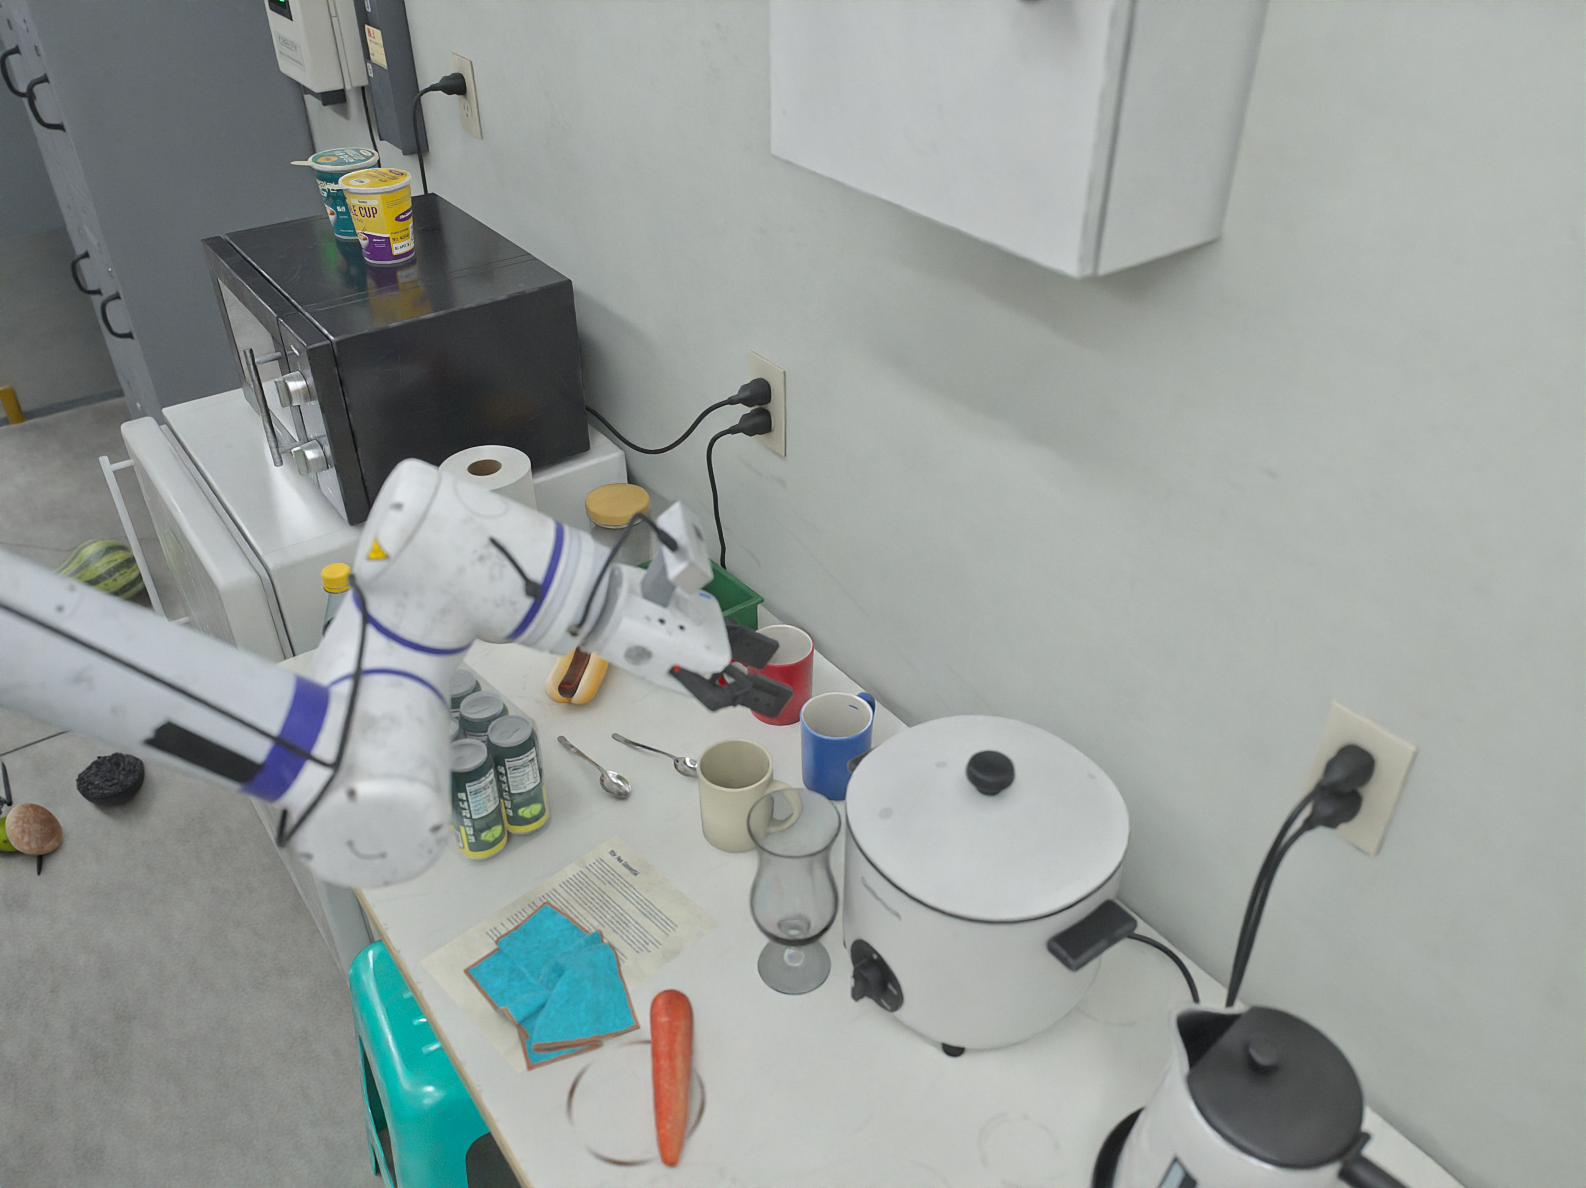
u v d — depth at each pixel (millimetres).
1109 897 1067
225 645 814
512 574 908
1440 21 735
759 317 1456
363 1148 1839
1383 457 863
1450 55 737
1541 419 767
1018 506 1196
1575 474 762
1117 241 841
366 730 841
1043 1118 1065
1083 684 1208
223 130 2537
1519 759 858
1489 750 875
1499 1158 993
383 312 1557
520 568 904
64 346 3644
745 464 1605
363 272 1668
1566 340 739
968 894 1012
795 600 1622
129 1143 1845
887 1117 1066
